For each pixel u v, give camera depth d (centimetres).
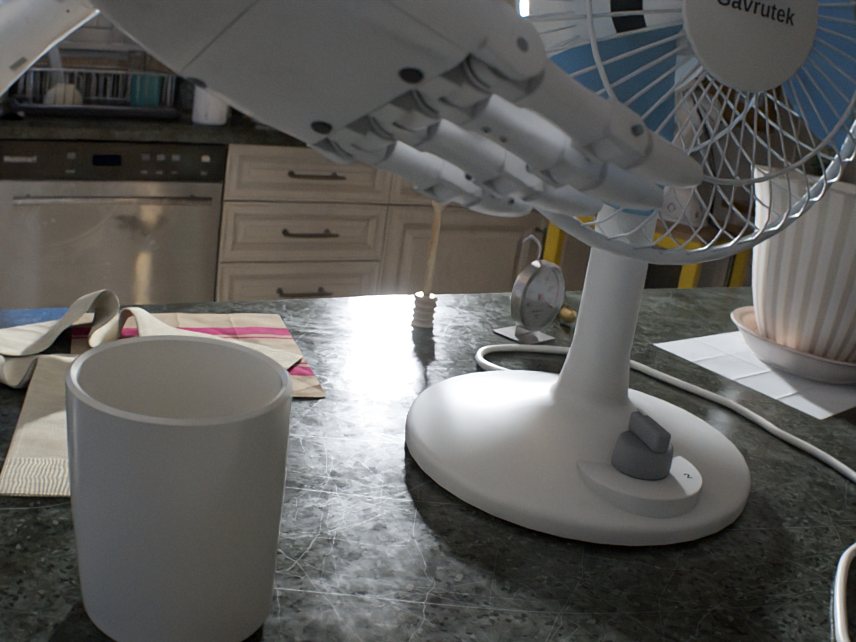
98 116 202.1
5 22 84.7
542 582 36.4
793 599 36.7
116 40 248.5
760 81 35.8
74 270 200.4
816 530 43.6
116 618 27.3
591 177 23.7
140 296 212.1
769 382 68.4
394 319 71.0
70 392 25.8
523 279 67.7
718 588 37.2
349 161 24.7
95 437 25.2
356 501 41.2
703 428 51.0
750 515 44.7
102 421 24.8
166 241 211.1
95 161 194.1
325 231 234.2
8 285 192.3
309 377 55.6
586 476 41.6
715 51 34.6
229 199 216.4
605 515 39.8
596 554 39.2
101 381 29.7
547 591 35.7
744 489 44.5
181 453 25.0
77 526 27.3
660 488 40.9
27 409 44.2
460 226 258.2
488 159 24.0
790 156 275.1
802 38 35.7
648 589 36.6
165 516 25.6
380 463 45.5
